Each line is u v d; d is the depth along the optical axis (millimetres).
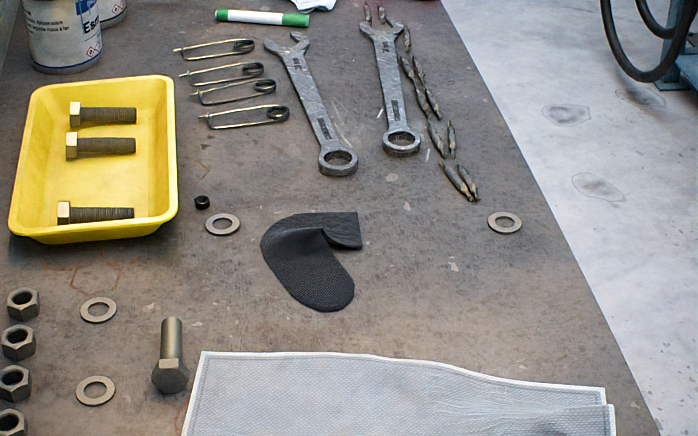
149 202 1144
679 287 2172
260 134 1259
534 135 2645
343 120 1283
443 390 923
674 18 2728
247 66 1382
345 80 1362
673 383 1949
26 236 1105
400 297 1025
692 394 1925
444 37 1459
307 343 975
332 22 1497
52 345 972
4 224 1122
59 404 912
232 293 1031
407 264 1064
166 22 1504
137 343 975
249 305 1017
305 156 1221
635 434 879
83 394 918
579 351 962
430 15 1515
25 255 1079
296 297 1022
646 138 2637
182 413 905
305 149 1232
